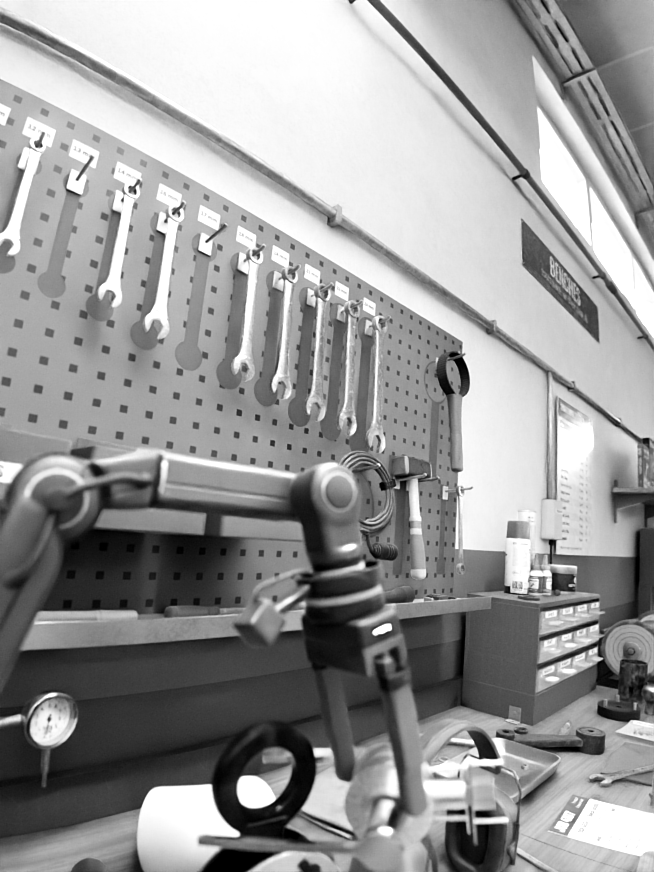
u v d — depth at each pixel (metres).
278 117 0.975
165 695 0.733
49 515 0.304
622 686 1.319
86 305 0.657
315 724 0.899
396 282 1.218
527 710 1.125
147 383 0.713
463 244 1.474
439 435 1.245
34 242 0.611
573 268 2.205
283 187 0.973
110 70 0.698
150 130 0.772
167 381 0.735
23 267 0.601
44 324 0.617
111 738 0.669
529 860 0.584
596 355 2.344
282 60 0.993
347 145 1.123
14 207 0.560
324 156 1.064
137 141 0.755
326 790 0.749
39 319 0.613
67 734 0.497
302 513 0.397
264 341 0.870
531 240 1.855
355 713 0.975
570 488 1.919
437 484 1.224
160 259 0.739
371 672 0.349
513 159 1.681
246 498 0.393
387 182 1.223
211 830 0.497
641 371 3.032
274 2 0.987
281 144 0.976
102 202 0.678
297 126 1.012
